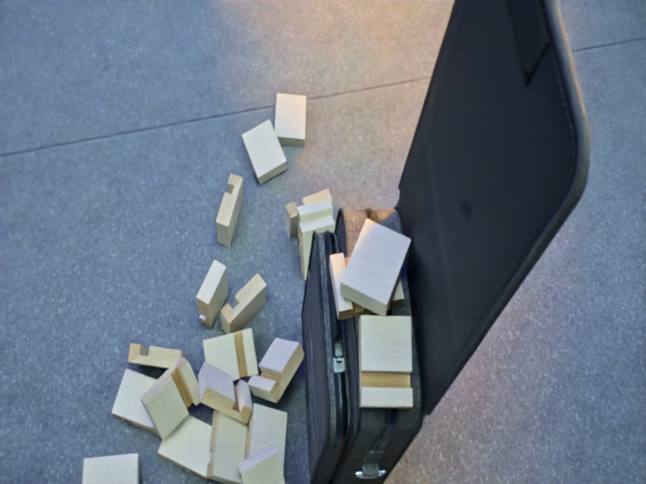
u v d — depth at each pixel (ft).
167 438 2.556
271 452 2.452
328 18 3.540
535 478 2.675
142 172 3.075
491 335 2.903
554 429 2.761
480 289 1.418
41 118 3.144
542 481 2.673
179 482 2.554
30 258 2.862
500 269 1.307
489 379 2.823
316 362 2.259
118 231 2.947
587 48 3.612
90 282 2.842
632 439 2.773
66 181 3.023
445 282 1.672
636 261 3.112
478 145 1.415
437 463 2.665
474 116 1.436
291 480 2.592
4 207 2.946
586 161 0.989
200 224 2.995
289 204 2.896
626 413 2.815
